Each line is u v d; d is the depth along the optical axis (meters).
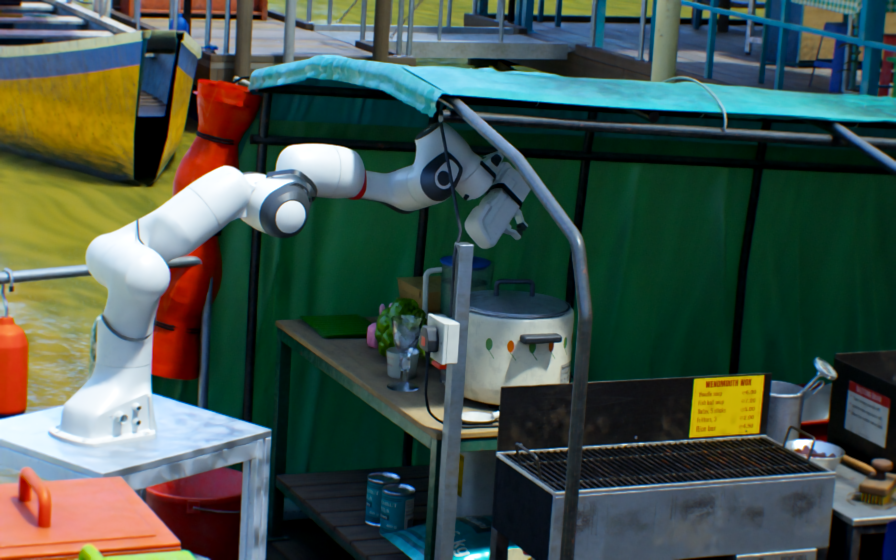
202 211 4.494
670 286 6.081
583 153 5.791
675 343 6.162
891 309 6.393
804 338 6.356
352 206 5.632
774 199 6.117
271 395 5.766
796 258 6.206
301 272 5.623
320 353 5.203
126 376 4.481
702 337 6.148
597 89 4.573
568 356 4.839
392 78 4.574
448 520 4.606
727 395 4.496
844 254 6.263
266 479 4.633
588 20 19.395
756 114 4.740
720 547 4.255
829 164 6.102
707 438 4.499
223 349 5.607
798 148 6.097
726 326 6.222
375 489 5.170
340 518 5.225
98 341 4.497
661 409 4.442
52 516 2.142
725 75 16.086
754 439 4.535
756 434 4.544
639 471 4.442
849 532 4.324
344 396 5.810
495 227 4.888
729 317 6.208
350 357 5.169
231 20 17.671
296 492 5.398
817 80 16.150
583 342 3.902
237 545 5.222
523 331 4.741
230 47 15.867
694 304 6.128
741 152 6.036
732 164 5.974
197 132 5.444
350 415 5.846
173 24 14.905
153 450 4.424
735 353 6.150
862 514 4.339
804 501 4.310
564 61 17.305
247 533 4.653
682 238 6.039
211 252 5.467
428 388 4.942
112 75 12.867
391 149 5.574
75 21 16.943
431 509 4.636
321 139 5.498
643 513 4.170
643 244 5.997
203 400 5.528
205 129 5.432
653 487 4.167
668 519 4.195
